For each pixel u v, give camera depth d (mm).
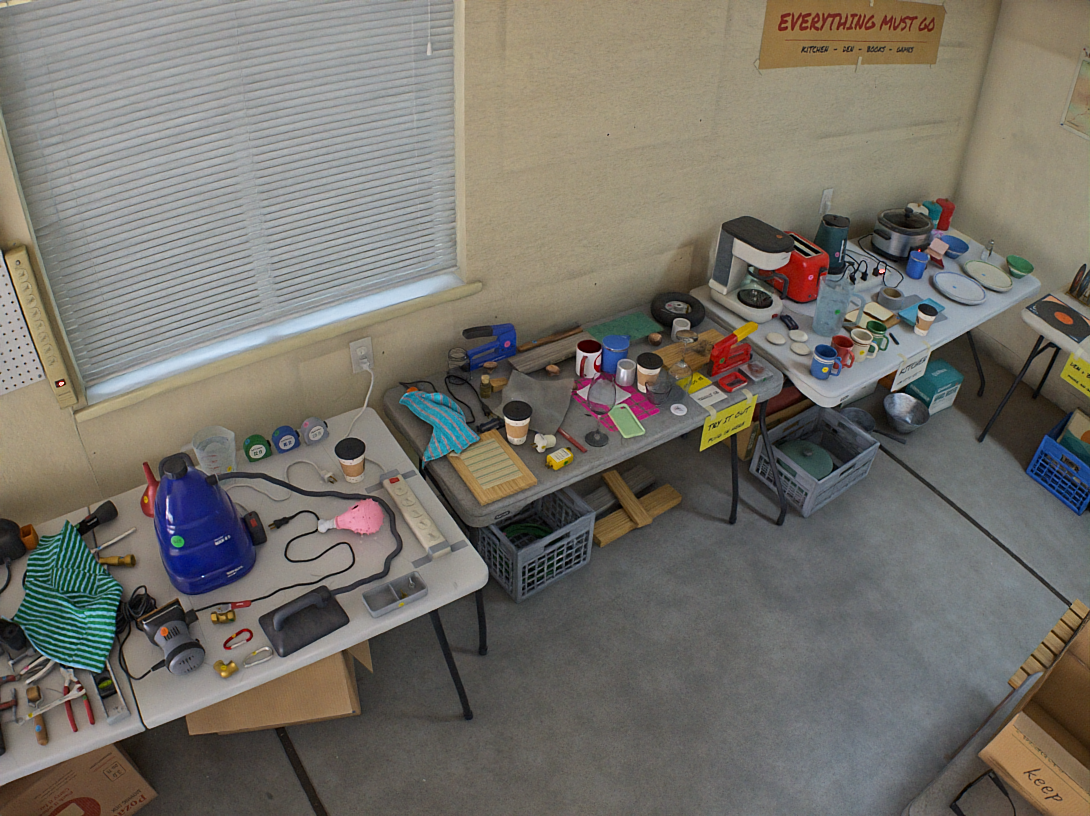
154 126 1622
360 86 1873
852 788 2120
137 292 1834
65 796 1653
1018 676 1874
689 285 3025
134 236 1751
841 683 2433
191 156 1720
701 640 2576
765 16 2422
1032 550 2902
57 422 1834
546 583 2720
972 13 3079
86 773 1694
